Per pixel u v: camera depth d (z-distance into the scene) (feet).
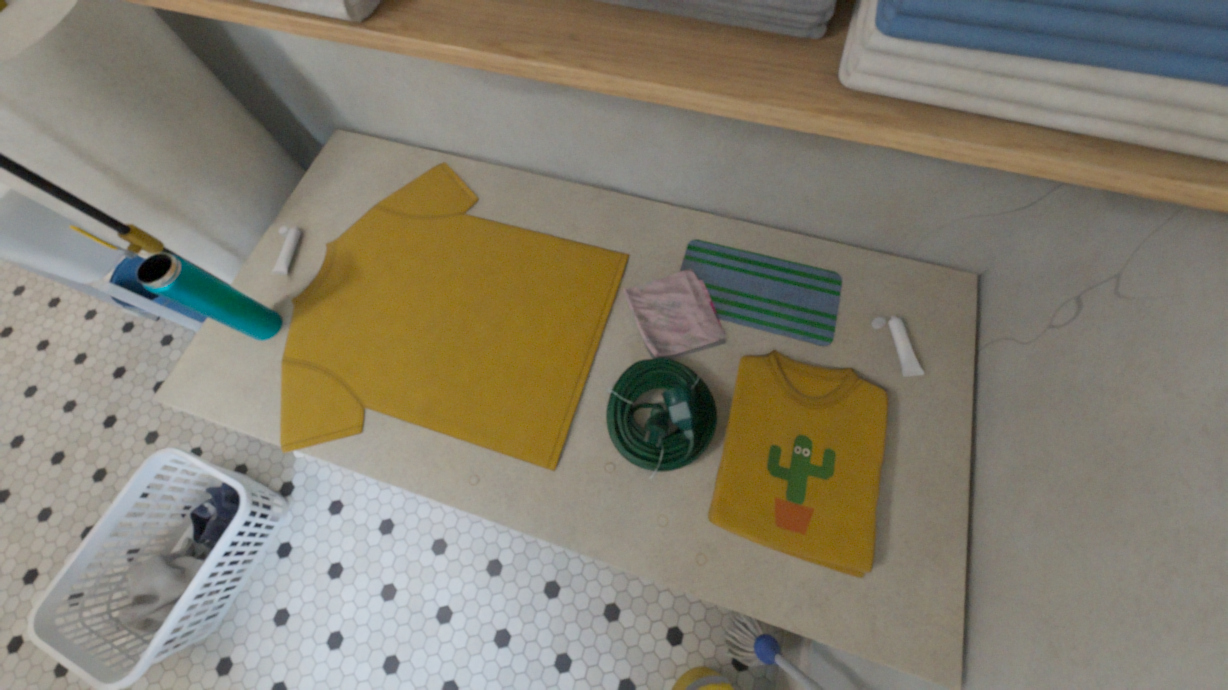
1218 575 1.485
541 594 4.851
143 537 4.872
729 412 2.831
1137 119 1.047
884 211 2.928
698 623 4.681
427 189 3.573
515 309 3.151
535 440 2.815
